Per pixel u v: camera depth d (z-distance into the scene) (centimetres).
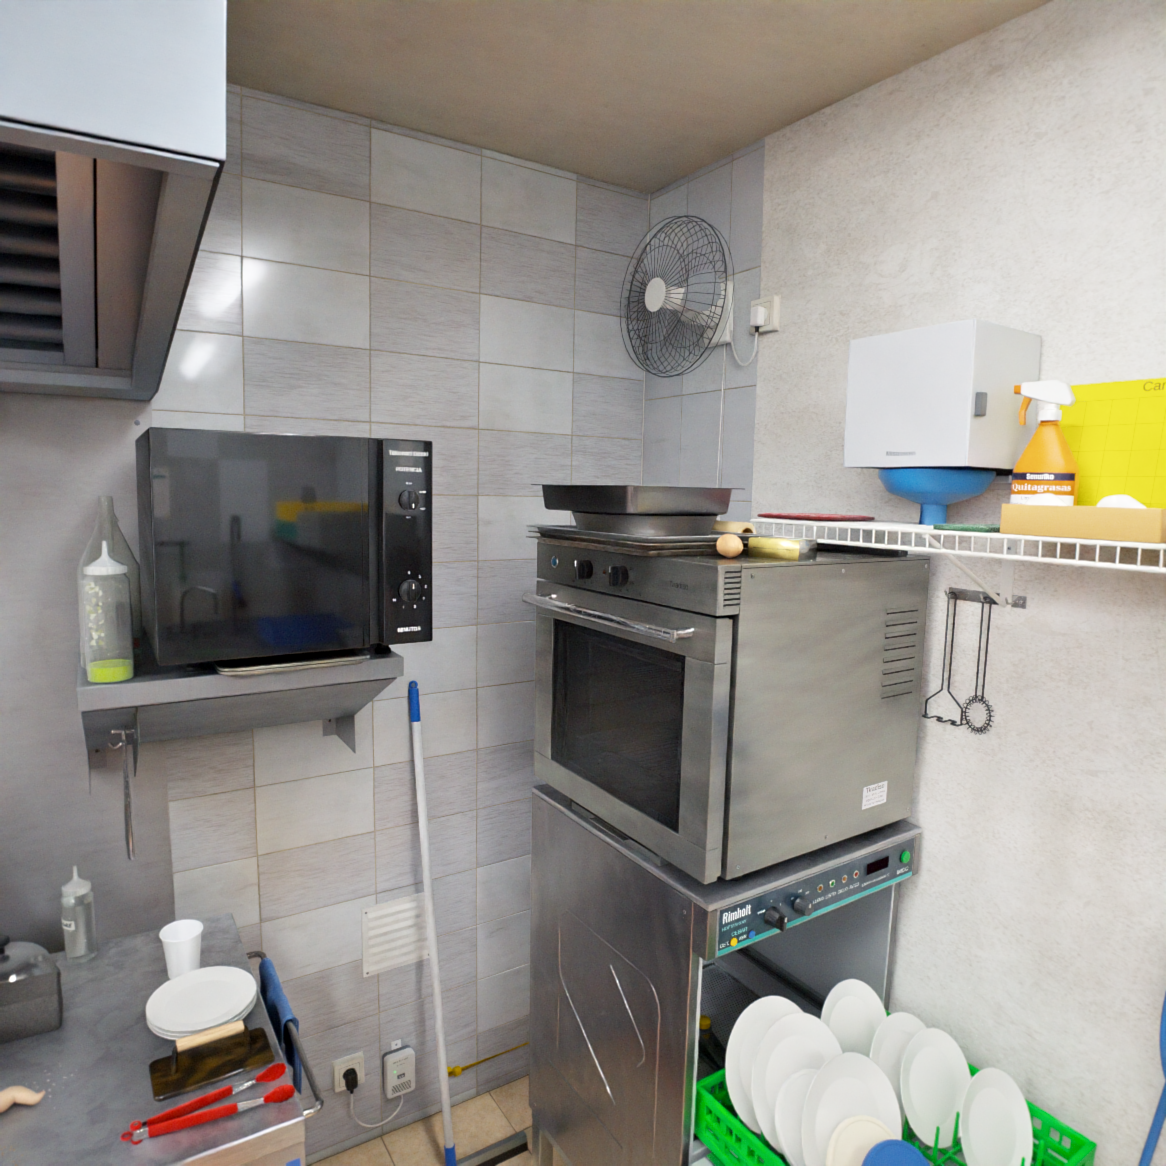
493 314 210.6
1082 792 136.9
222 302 174.5
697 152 203.6
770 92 171.1
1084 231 132.3
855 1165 123.9
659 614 138.3
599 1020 161.0
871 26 144.6
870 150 167.9
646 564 140.9
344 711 176.9
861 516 157.1
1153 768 127.1
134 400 166.9
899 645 152.8
